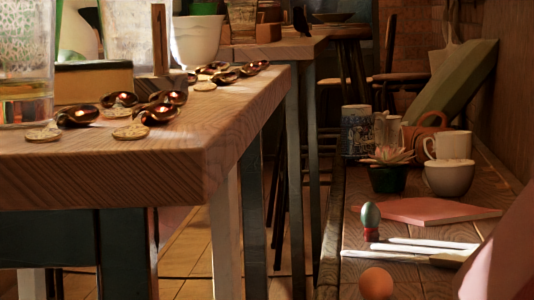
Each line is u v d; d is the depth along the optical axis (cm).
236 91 115.5
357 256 189.4
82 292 384.9
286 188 406.2
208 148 69.3
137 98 99.8
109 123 85.5
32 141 73.6
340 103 733.3
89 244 72.7
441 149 276.9
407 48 724.8
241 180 166.9
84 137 76.0
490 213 220.7
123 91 101.7
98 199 68.3
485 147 329.6
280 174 432.4
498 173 278.6
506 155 292.9
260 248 167.6
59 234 72.8
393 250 193.0
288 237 464.6
